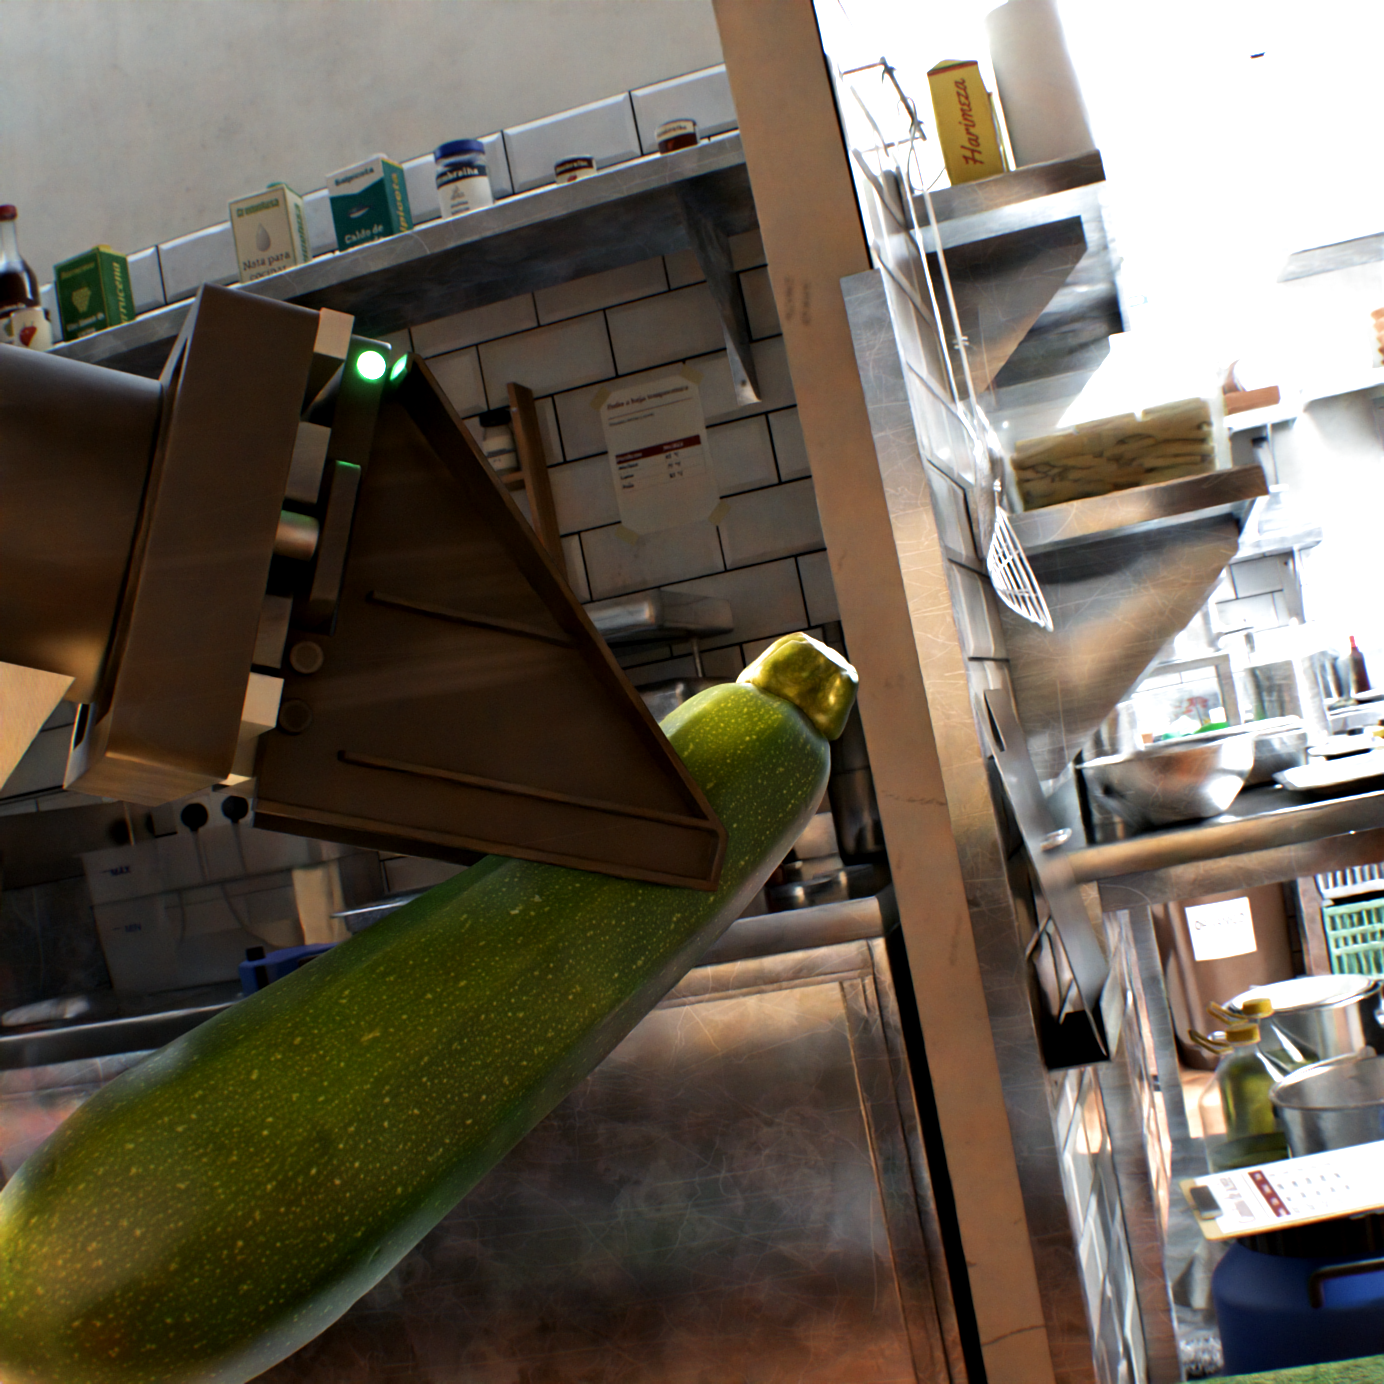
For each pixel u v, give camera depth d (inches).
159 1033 77.12
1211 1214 68.73
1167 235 197.17
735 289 96.34
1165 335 197.61
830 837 95.87
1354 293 191.55
